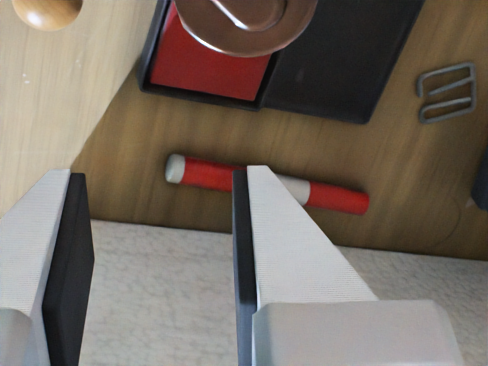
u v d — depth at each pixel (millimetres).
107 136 525
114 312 492
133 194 554
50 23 397
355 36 516
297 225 110
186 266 543
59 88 500
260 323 89
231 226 585
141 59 495
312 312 89
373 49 524
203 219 577
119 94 510
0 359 84
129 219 565
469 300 602
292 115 543
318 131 554
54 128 515
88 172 537
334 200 568
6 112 502
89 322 480
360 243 618
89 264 126
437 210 615
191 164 535
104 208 556
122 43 492
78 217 116
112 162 537
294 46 512
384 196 597
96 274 513
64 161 529
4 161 521
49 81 496
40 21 395
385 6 508
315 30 508
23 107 503
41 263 103
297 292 98
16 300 97
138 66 499
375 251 617
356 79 534
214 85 503
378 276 594
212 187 543
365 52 524
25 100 500
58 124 514
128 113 519
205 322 507
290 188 557
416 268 615
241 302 101
